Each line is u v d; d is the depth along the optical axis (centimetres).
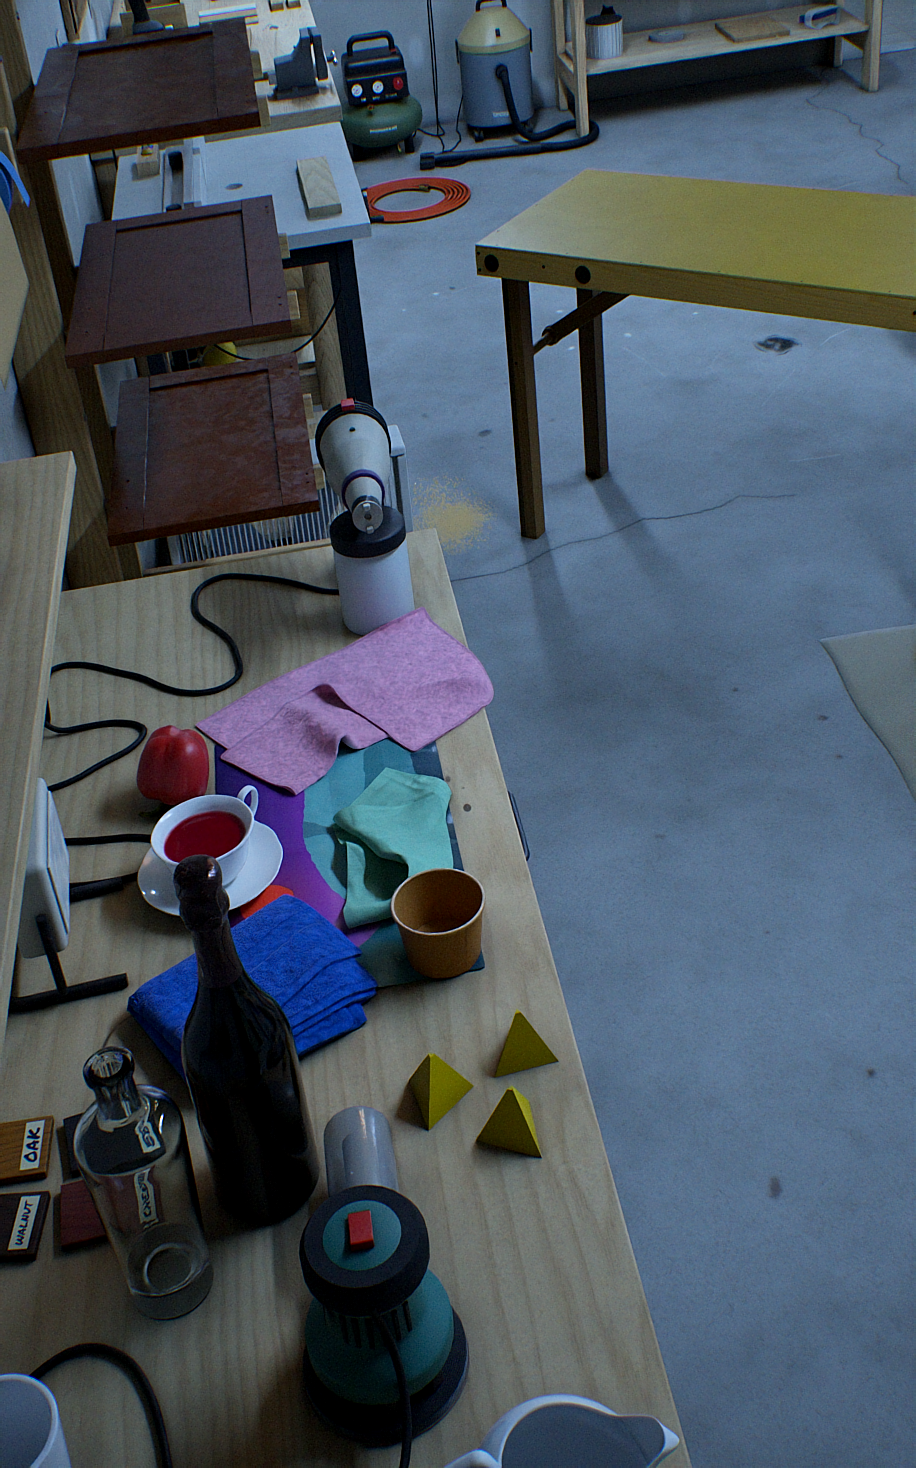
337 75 685.3
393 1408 108.9
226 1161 121.7
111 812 171.0
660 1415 108.8
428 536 211.9
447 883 148.3
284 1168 122.7
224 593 206.0
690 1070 252.7
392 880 156.0
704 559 378.2
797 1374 209.2
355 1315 104.3
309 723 176.4
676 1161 238.9
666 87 706.4
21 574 129.9
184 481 258.6
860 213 339.8
